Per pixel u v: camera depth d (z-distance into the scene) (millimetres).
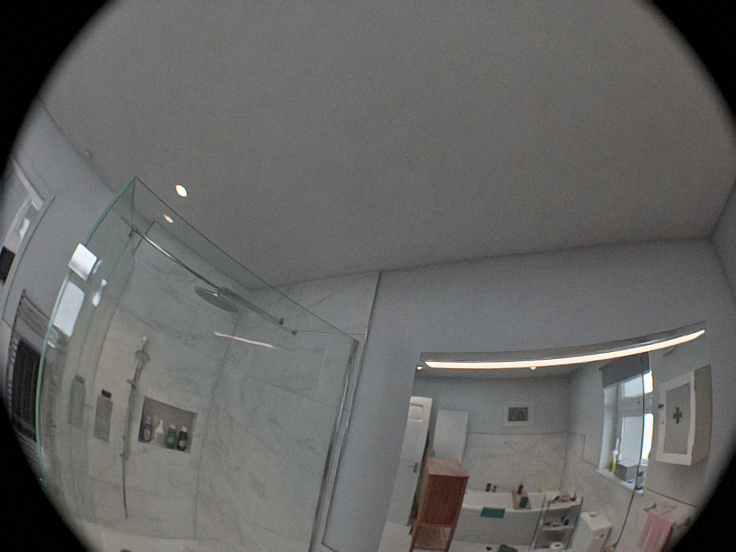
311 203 711
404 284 909
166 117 372
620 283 451
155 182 641
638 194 320
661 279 342
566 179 416
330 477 598
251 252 1073
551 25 124
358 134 472
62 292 99
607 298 465
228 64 281
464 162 484
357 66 318
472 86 313
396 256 891
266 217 807
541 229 591
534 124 336
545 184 457
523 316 608
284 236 903
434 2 168
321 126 460
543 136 351
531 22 140
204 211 814
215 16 145
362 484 552
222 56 255
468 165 488
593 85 185
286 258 1063
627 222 415
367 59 302
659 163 203
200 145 500
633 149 237
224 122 436
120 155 451
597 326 455
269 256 1076
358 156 531
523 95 289
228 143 504
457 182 542
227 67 288
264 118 438
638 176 281
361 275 1046
